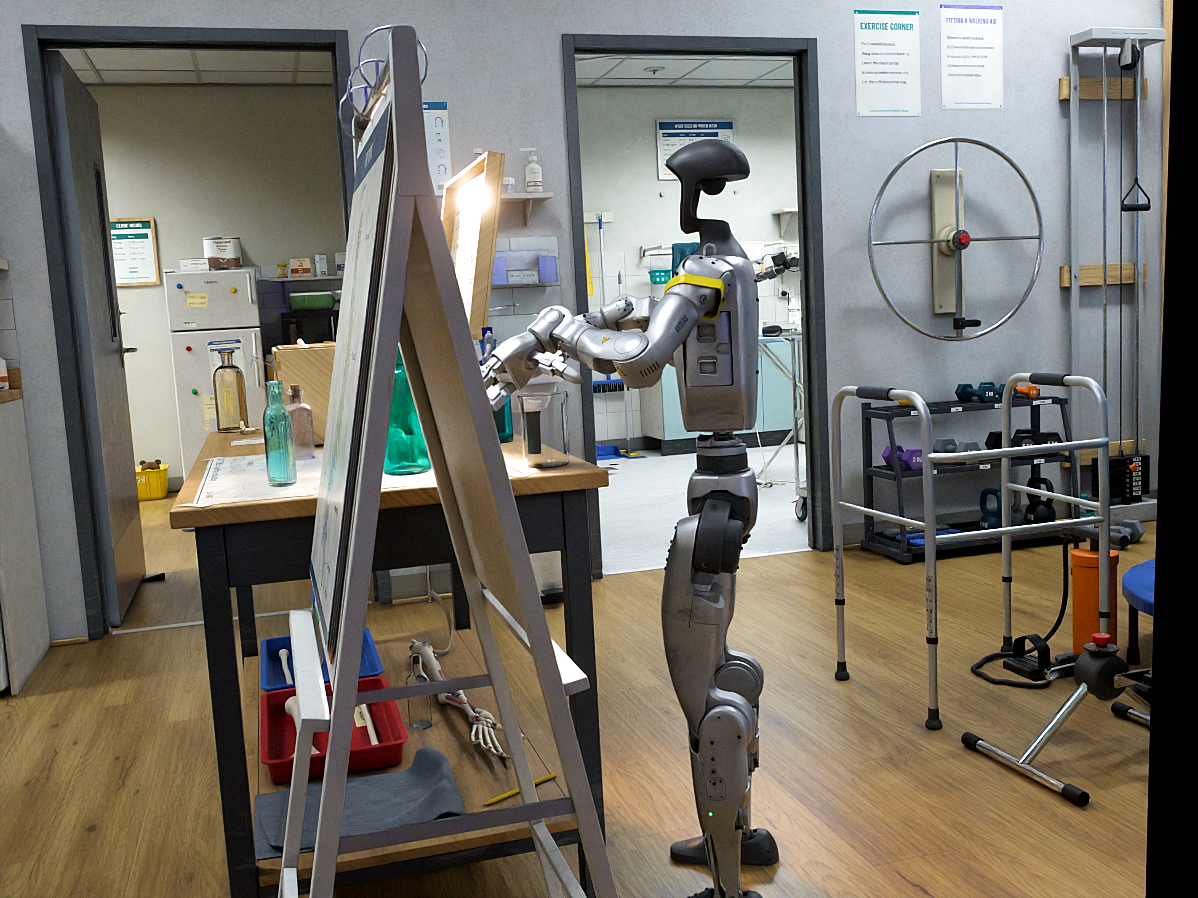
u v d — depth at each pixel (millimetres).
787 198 8774
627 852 2205
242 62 6968
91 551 3955
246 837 1711
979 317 4879
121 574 4274
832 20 4550
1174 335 888
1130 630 3133
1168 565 912
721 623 1847
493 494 1177
